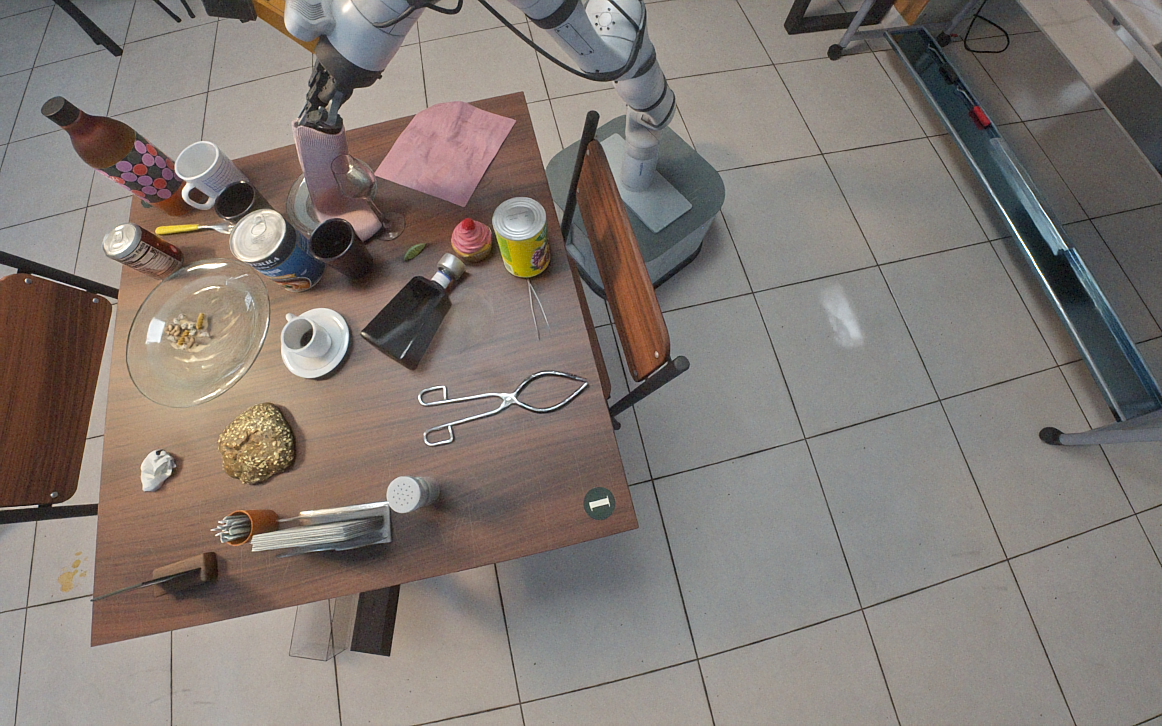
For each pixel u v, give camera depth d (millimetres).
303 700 1116
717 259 1511
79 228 1619
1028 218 1431
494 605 1190
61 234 1613
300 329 630
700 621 1166
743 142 1670
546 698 1114
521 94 799
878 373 1374
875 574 1189
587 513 572
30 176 1714
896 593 1171
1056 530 1207
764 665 1126
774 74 1785
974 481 1260
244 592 545
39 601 1195
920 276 1480
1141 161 1632
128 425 617
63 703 1110
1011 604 1149
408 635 1167
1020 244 1389
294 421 616
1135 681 1074
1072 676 1085
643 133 1047
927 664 1111
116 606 539
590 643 1155
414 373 636
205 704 1111
